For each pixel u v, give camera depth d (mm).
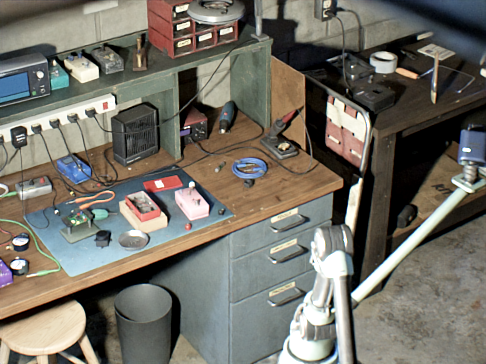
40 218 2996
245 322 3172
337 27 3789
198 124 3337
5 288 2685
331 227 1664
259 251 3077
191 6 2762
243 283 3095
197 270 3283
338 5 3750
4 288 2685
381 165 3414
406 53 3815
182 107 3431
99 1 401
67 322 2996
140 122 3297
